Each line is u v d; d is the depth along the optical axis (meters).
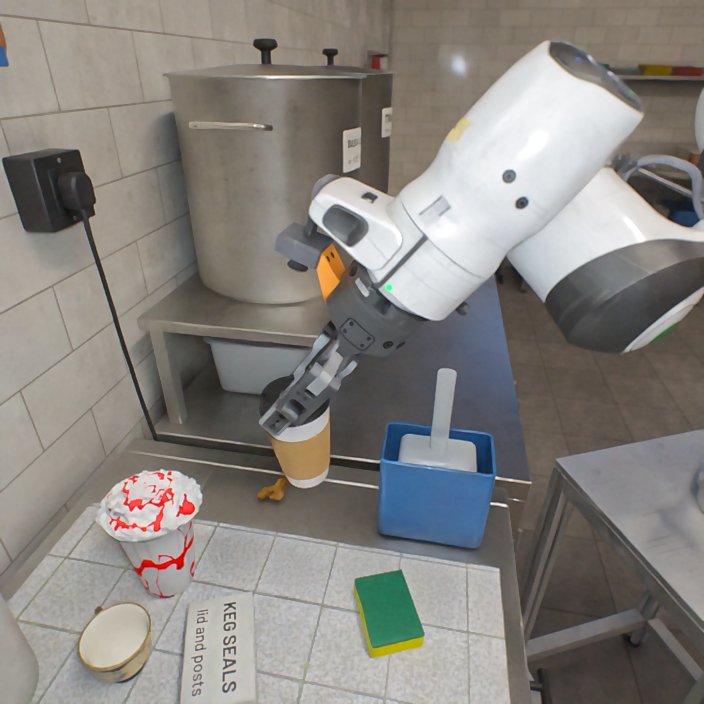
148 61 0.806
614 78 0.281
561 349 2.949
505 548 0.634
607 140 0.277
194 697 0.452
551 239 0.344
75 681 0.491
